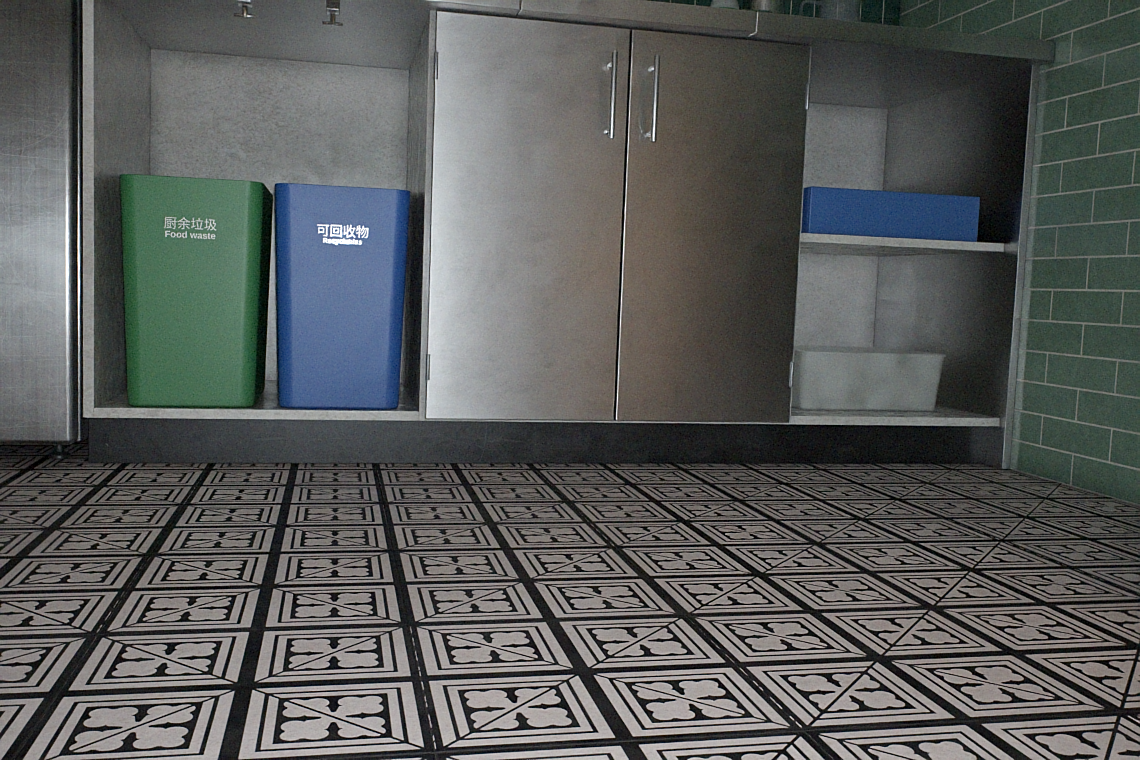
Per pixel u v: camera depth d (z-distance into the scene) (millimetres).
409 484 1846
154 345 1912
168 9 2018
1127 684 1000
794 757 814
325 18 2041
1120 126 1976
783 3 2540
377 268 1980
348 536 1457
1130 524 1742
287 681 927
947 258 2497
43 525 1453
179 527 1472
